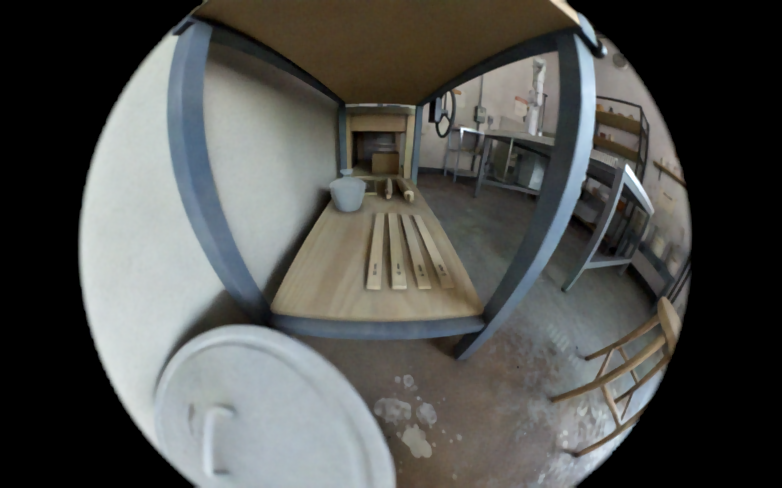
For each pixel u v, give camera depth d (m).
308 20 0.110
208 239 0.180
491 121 2.076
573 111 0.095
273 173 0.469
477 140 2.257
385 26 0.158
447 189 1.955
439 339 0.530
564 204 0.162
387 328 0.341
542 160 1.632
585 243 1.139
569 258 0.914
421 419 0.321
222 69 0.134
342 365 0.449
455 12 0.090
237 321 0.312
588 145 0.107
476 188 1.712
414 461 0.219
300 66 0.302
